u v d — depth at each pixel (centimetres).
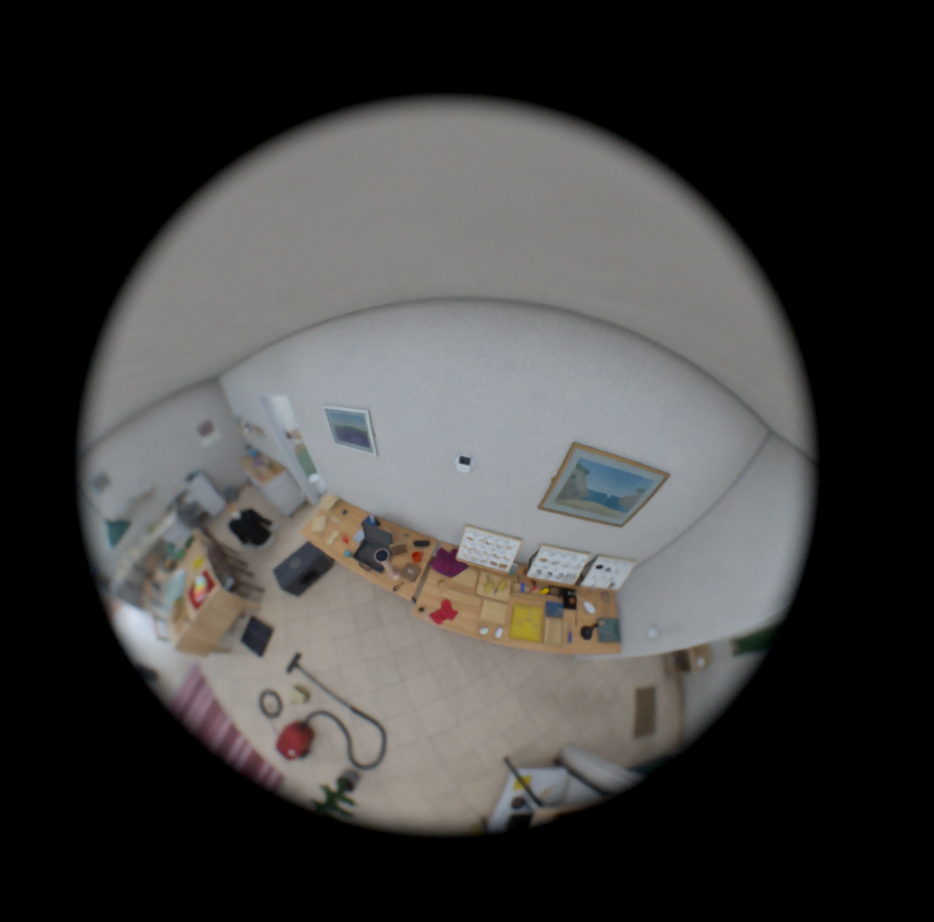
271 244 7.9
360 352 73.1
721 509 35.8
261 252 8.3
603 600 98.6
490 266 23.8
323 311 49.1
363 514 171.3
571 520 90.4
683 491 50.5
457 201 8.1
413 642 129.8
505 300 44.7
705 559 37.9
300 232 8.3
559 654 111.2
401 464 110.5
